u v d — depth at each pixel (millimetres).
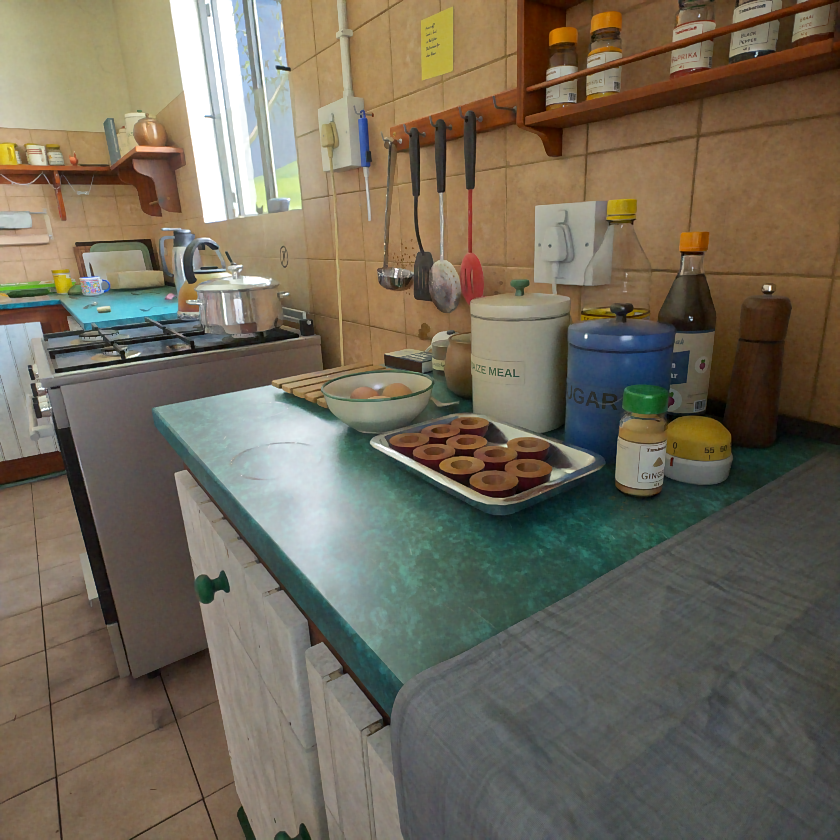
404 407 707
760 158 654
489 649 353
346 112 1279
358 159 1316
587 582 416
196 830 1164
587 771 270
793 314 661
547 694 317
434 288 1130
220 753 1336
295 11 1463
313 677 491
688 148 719
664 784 264
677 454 561
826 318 635
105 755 1345
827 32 536
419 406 725
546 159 906
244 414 848
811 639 347
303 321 1576
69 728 1424
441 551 465
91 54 3089
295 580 450
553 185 905
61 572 2106
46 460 2956
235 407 885
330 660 490
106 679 1579
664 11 707
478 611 390
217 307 1466
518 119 825
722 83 618
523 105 814
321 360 1617
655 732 289
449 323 1208
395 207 1281
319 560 460
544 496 533
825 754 274
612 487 563
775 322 599
